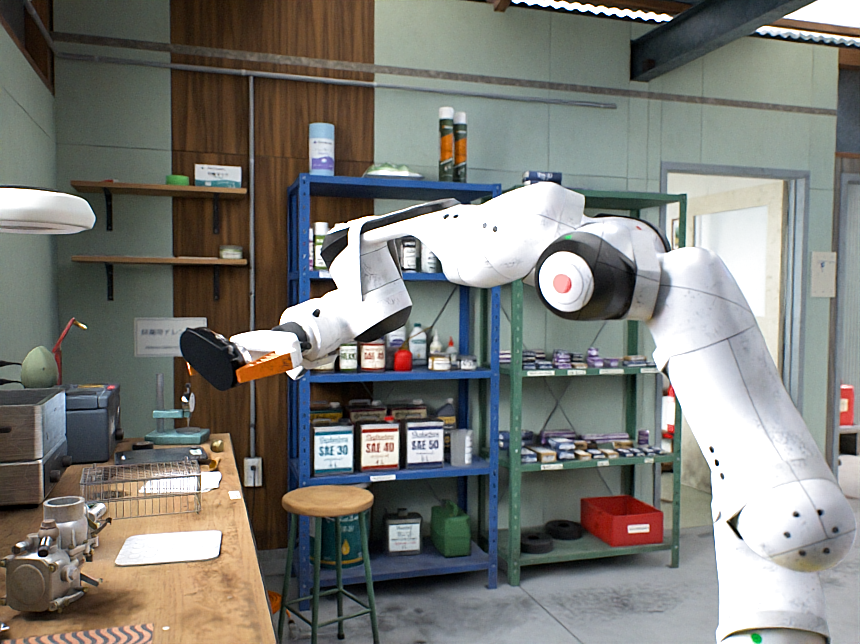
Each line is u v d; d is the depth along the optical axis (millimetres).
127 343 3290
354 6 3513
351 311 1152
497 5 3676
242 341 1116
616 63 3927
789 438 786
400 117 3603
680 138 4062
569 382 3919
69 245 3205
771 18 3081
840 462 5922
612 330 3993
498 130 3753
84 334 3238
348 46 3513
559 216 912
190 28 3307
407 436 3277
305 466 3100
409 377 3219
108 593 1085
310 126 3343
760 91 4198
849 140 4500
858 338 6649
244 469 3432
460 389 3739
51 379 1902
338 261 1131
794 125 4276
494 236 944
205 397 3397
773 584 840
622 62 3937
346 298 1148
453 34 3661
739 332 808
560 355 3553
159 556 1227
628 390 4020
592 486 4001
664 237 939
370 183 3130
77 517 1053
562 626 2999
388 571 3251
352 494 2687
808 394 4393
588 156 3904
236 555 1244
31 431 1484
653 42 3844
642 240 869
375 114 3566
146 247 3295
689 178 5490
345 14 3503
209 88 3341
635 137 3981
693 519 4458
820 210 4357
